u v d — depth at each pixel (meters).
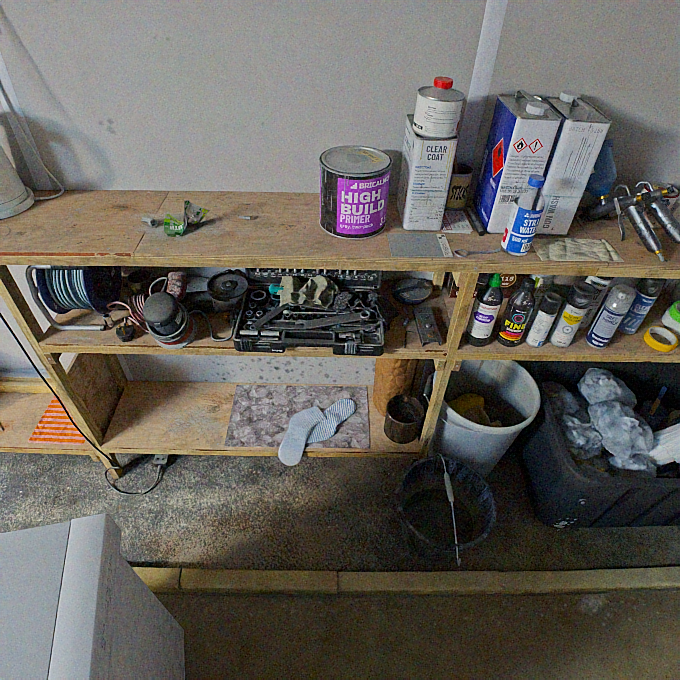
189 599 1.534
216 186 1.307
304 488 1.820
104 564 0.795
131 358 1.803
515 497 1.814
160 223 1.180
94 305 1.261
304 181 1.300
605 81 1.111
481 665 1.417
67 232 1.140
